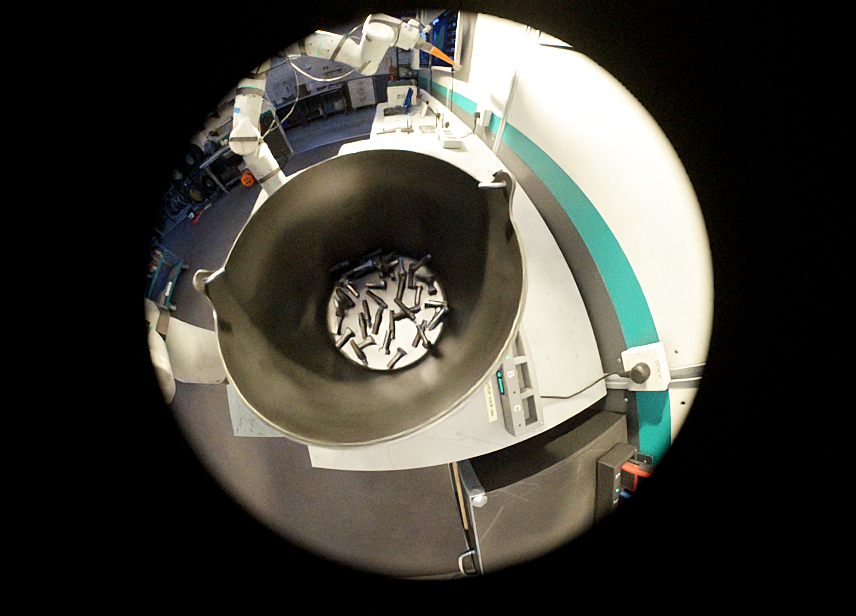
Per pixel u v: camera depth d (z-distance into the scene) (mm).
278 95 2302
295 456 809
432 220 275
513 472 213
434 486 807
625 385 230
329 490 732
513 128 448
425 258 334
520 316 115
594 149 222
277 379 132
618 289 261
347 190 239
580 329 337
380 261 364
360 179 231
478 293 213
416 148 605
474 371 117
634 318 224
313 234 256
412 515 698
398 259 368
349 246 328
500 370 277
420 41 275
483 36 285
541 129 339
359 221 296
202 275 97
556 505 151
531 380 259
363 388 198
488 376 98
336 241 301
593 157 234
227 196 2055
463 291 269
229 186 2231
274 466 737
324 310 324
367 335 322
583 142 239
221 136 1292
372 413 124
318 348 254
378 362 304
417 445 253
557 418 264
